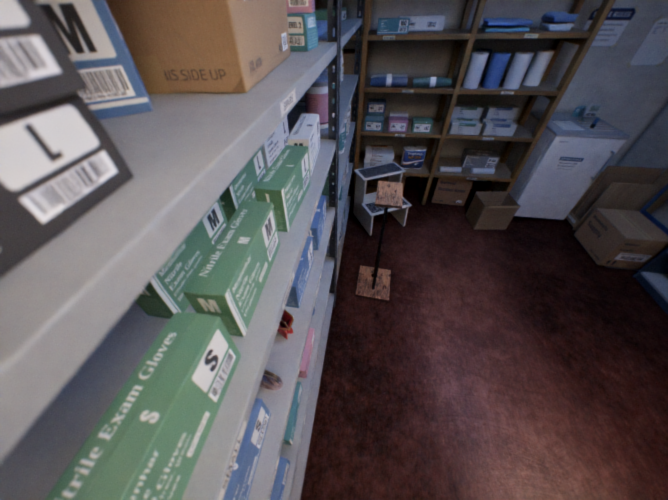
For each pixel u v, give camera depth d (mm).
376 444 1299
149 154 249
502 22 1764
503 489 1170
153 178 215
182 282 474
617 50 1997
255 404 567
